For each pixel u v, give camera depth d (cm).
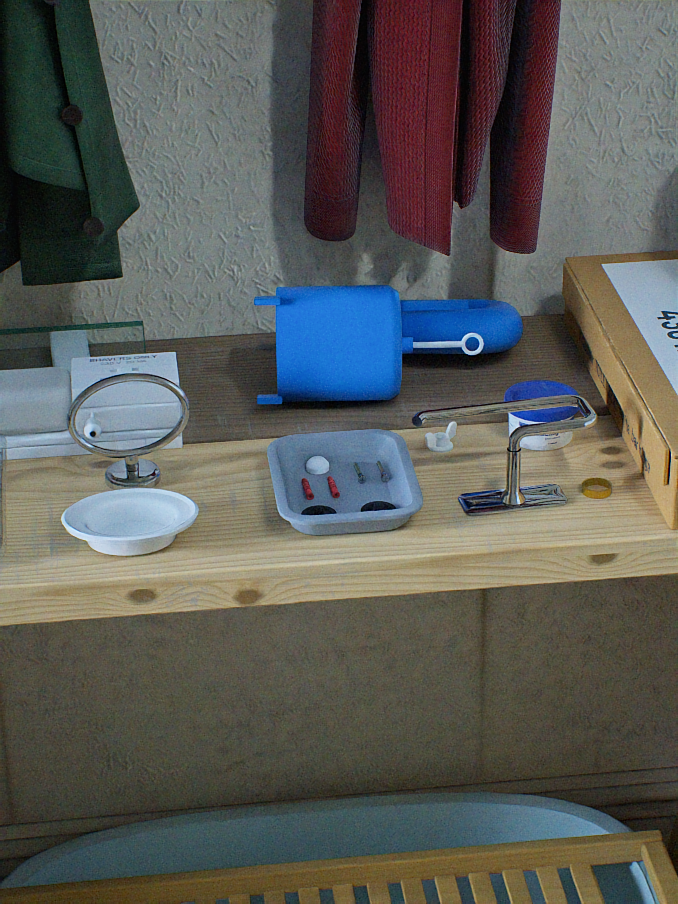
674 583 234.7
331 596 173.0
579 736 243.2
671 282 201.9
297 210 208.1
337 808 235.9
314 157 197.0
